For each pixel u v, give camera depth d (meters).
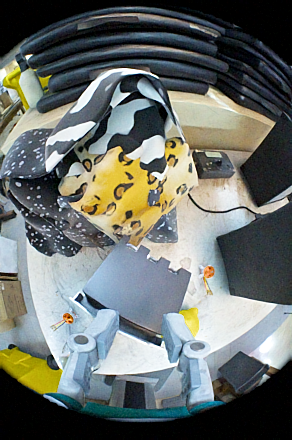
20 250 0.998
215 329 0.219
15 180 0.118
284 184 0.206
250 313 0.224
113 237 0.180
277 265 0.117
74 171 0.160
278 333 0.576
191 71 0.198
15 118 2.183
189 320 0.187
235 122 0.300
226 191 0.352
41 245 0.227
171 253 0.291
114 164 0.154
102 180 0.155
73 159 0.149
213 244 0.299
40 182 0.154
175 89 0.260
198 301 0.251
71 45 0.095
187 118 0.294
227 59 0.171
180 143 0.153
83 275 0.268
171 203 0.220
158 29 0.091
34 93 0.220
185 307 0.247
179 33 0.096
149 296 0.113
